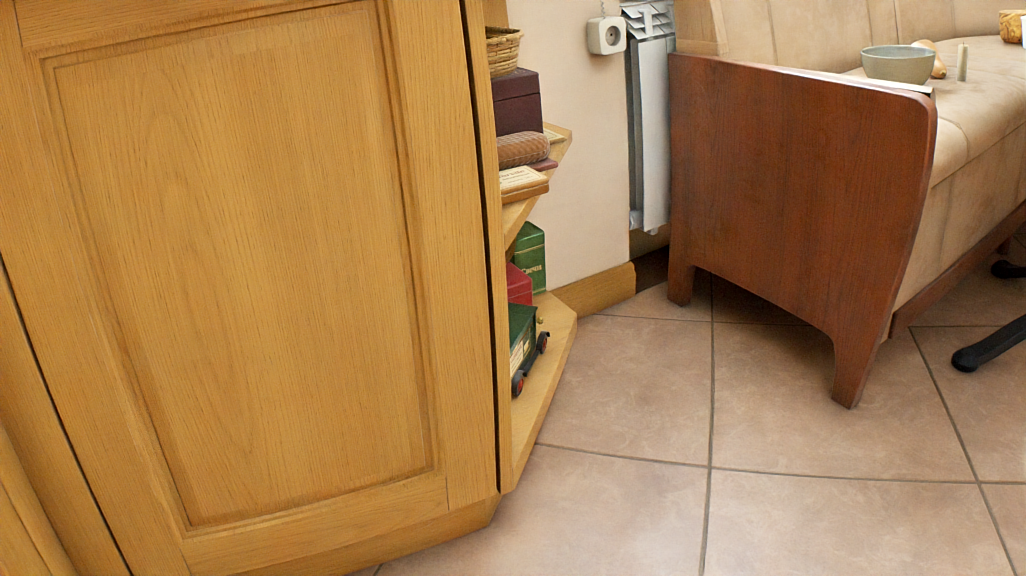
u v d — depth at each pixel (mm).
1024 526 403
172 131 514
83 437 534
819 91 750
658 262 1345
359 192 560
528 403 779
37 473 528
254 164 534
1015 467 478
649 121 1136
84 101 493
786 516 589
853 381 709
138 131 507
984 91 740
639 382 956
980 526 436
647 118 1134
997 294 797
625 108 1158
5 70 472
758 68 866
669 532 636
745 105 907
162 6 495
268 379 569
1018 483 457
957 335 754
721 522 622
